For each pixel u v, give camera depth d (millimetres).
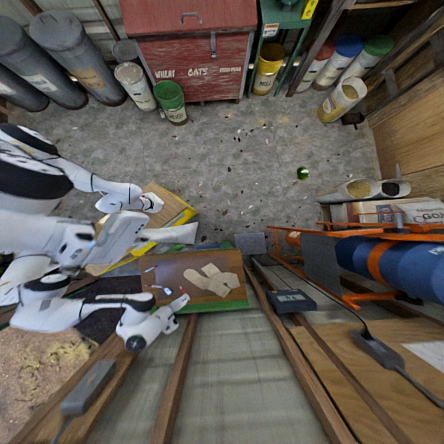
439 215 954
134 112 1671
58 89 1424
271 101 1675
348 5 949
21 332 1597
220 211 1633
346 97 1326
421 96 1234
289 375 484
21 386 1579
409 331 550
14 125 347
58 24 1056
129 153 1655
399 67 1321
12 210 204
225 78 1353
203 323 761
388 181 1337
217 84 1406
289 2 990
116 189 588
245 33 1037
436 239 532
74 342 1589
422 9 1169
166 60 1170
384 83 1473
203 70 1267
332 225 1507
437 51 1079
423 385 381
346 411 342
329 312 772
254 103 1674
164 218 990
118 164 1651
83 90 1679
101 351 560
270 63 1322
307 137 1661
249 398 427
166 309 570
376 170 1648
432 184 1238
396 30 1335
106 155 1655
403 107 1356
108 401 436
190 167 1650
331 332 572
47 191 208
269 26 1058
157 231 494
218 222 1629
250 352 587
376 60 1362
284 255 1617
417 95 1258
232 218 1631
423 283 497
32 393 1576
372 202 1174
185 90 1445
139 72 1304
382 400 357
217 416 393
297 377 476
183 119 1582
